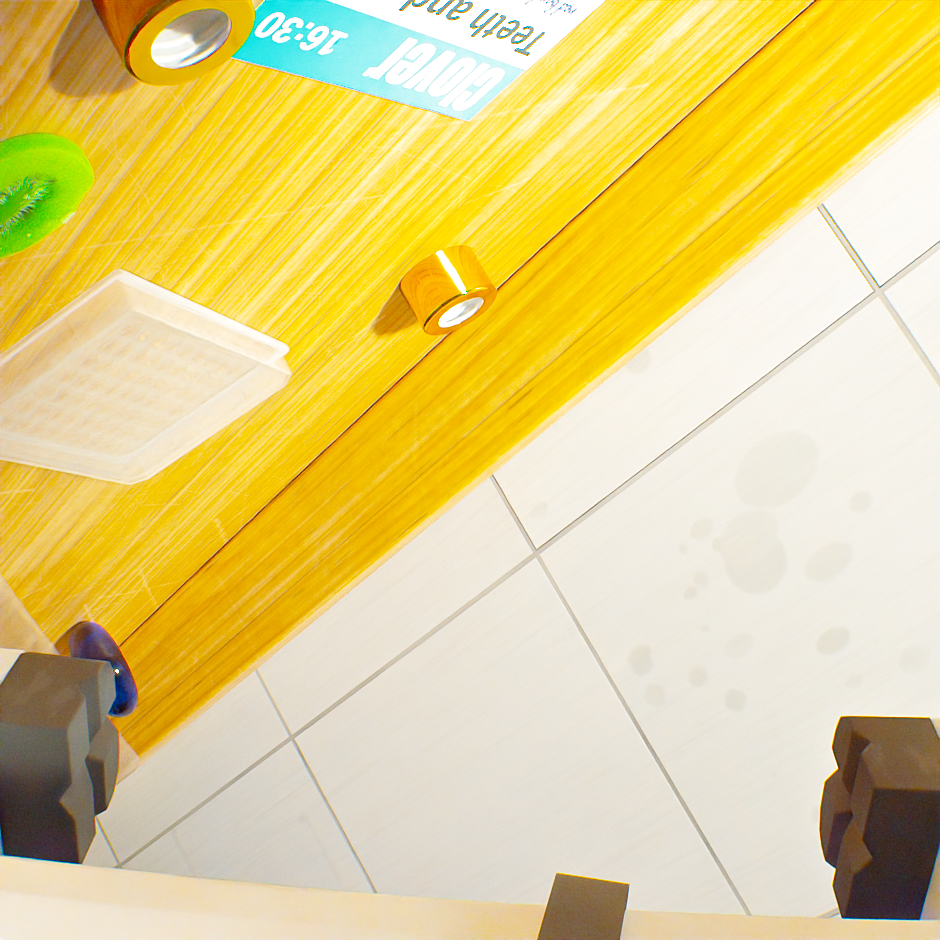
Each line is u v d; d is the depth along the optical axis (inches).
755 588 22.72
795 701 22.51
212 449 23.79
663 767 24.07
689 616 23.48
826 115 20.38
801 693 22.44
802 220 21.59
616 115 20.46
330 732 28.58
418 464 25.48
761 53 20.86
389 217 19.61
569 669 24.99
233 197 16.88
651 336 22.73
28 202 14.20
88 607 27.68
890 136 19.98
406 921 3.94
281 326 20.91
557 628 25.04
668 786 24.06
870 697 21.75
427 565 26.60
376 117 16.99
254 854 30.41
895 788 5.43
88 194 15.11
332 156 17.27
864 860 5.59
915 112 19.65
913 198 20.53
